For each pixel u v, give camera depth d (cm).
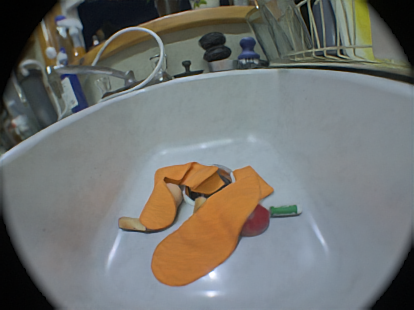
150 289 9.6
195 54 31.4
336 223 10.5
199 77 26.1
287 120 21.9
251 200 14.6
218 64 25.8
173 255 13.1
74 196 11.1
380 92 5.0
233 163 27.4
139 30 21.7
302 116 17.2
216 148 32.9
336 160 11.4
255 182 18.5
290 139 21.7
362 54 10.9
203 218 15.9
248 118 31.2
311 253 10.5
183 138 33.9
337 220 10.5
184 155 32.5
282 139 24.7
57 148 9.6
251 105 29.3
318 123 13.9
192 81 26.3
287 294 7.8
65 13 17.2
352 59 11.5
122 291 8.8
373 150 6.6
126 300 7.8
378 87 5.1
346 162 9.9
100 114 17.3
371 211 6.4
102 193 15.9
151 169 29.1
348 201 9.4
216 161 28.8
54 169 8.9
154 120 30.5
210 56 25.5
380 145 5.9
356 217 8.0
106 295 7.5
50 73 12.2
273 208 15.5
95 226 13.0
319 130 13.9
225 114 30.7
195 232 13.9
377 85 5.2
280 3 21.7
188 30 28.1
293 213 14.7
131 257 12.9
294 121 19.7
